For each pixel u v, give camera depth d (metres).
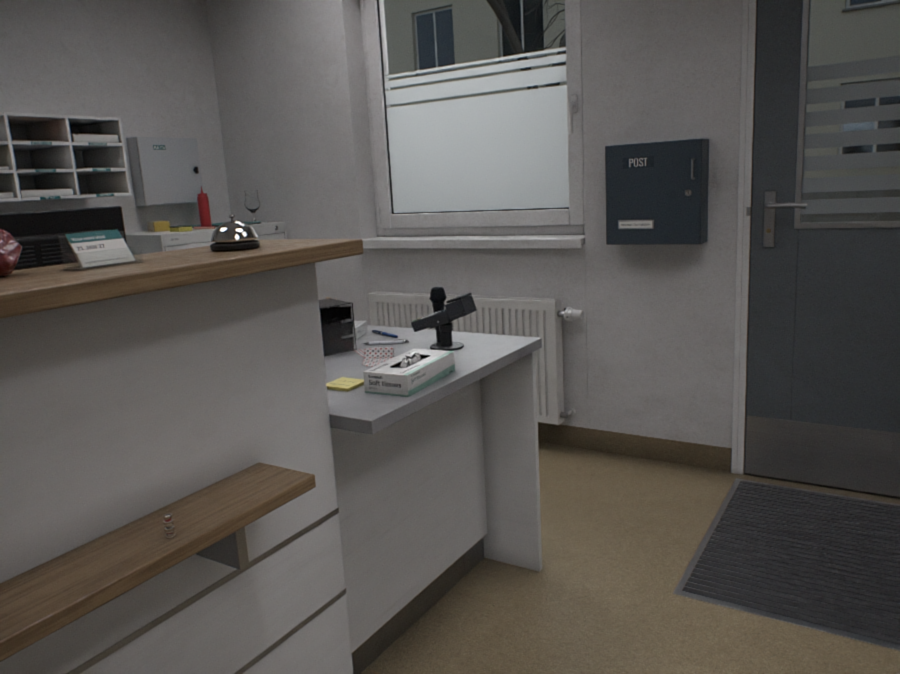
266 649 1.378
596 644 1.872
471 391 2.167
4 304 0.835
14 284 0.912
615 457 3.095
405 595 1.933
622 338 3.014
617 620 1.967
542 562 2.285
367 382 1.621
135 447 1.115
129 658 1.128
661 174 2.678
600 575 2.192
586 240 3.013
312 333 1.435
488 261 3.283
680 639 1.872
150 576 0.989
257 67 3.793
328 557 1.517
